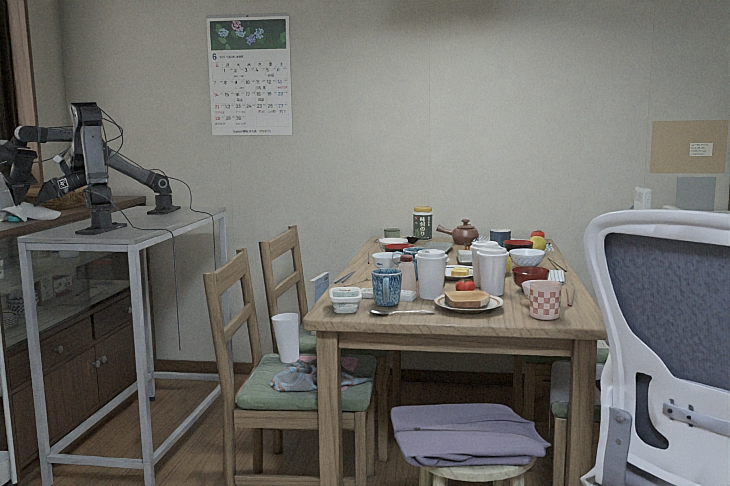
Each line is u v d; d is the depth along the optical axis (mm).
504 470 1586
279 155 3226
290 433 2789
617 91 2968
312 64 3131
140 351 2216
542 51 2983
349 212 3227
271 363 2315
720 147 2948
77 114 2298
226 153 3261
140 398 2245
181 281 3407
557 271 2352
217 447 2677
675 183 3000
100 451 2655
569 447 1872
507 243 2650
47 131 2462
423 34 3040
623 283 1373
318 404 1948
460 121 3083
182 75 3225
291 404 2018
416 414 1797
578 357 1819
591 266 1400
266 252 2492
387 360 2540
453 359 3280
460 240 2925
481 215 3142
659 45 2913
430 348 1892
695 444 1330
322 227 3258
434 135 3110
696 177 2869
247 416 2047
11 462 2262
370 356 2372
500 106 3047
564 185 3067
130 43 3234
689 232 1192
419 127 3113
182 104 3250
